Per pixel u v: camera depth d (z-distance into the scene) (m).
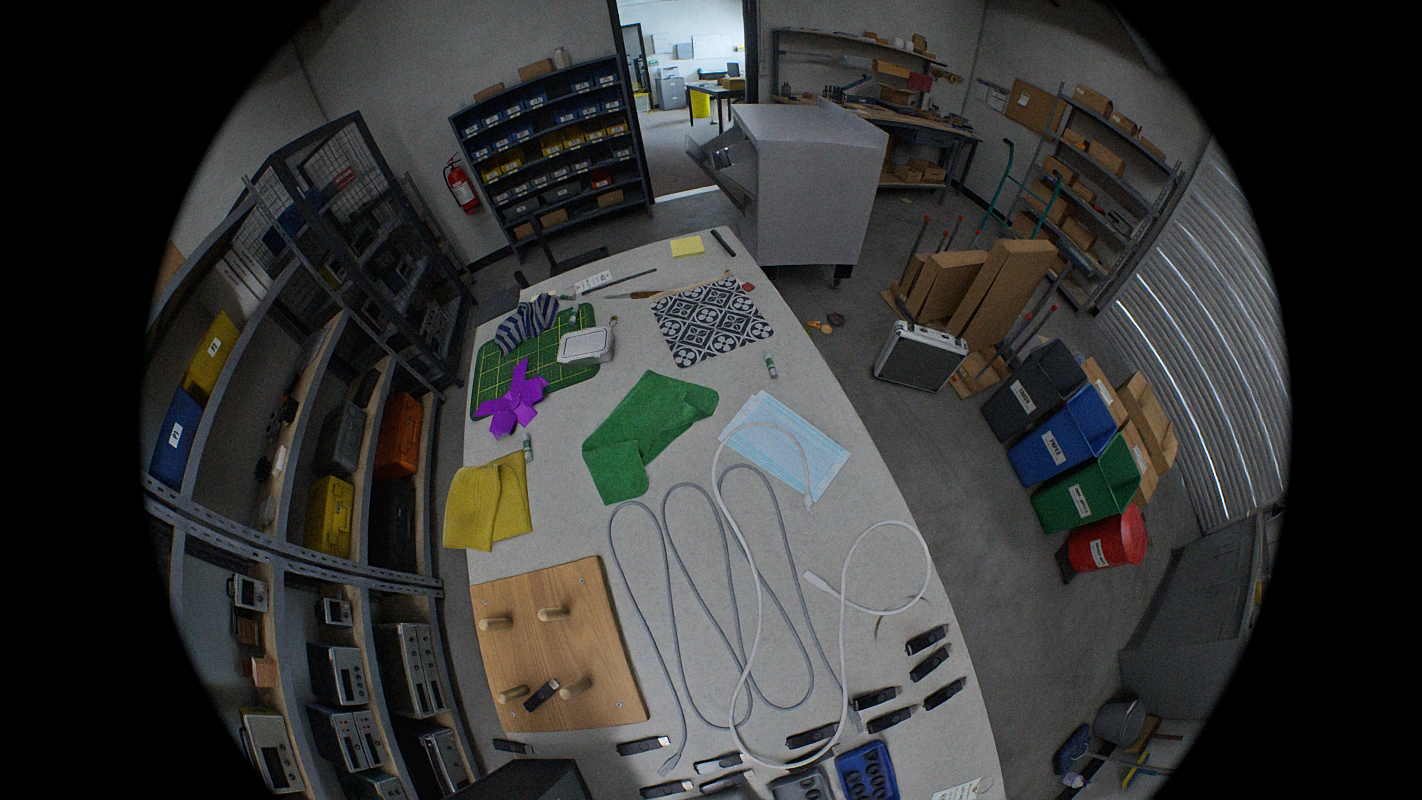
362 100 0.686
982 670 0.892
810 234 1.508
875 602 0.378
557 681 0.333
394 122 1.001
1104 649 0.716
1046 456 1.065
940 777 0.229
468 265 2.341
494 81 1.182
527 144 1.721
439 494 1.437
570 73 1.371
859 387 1.573
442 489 1.450
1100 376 1.055
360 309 1.076
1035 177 1.770
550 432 0.531
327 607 0.552
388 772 0.360
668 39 3.760
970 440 1.393
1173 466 1.040
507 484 0.483
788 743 0.292
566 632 0.369
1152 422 0.807
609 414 0.539
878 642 0.352
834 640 0.361
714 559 0.425
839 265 1.837
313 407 0.925
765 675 0.347
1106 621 0.790
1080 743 0.459
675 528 0.447
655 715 0.326
